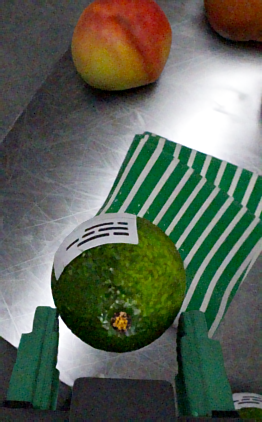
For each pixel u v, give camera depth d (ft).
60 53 4.522
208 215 1.430
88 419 0.505
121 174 1.486
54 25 4.530
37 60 4.553
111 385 0.542
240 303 1.487
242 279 1.434
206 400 0.653
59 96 1.567
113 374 1.542
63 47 4.518
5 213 1.591
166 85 1.518
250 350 1.483
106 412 0.511
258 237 1.411
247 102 1.483
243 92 1.484
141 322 0.739
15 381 0.706
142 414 0.506
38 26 4.552
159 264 0.795
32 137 1.579
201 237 1.433
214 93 1.497
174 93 1.515
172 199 1.443
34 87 4.557
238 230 1.417
